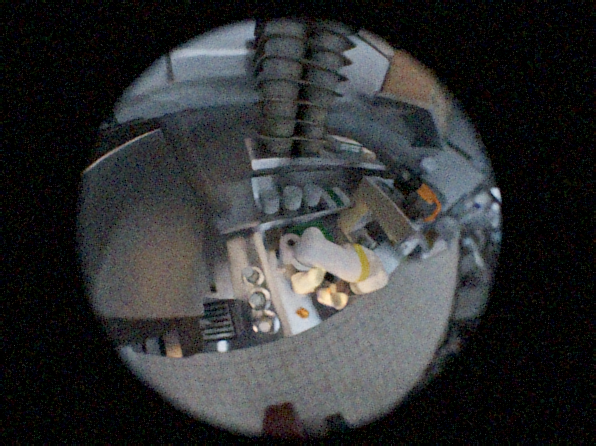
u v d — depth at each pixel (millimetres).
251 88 219
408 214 441
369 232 763
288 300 630
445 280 1433
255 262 756
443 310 987
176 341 137
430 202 323
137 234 125
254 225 816
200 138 294
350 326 1153
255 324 523
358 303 1350
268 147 259
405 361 635
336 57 79
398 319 1123
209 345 395
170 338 135
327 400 490
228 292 544
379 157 666
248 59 130
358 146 354
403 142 564
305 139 239
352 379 659
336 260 260
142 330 67
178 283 217
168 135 220
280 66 96
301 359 897
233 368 732
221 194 544
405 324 1045
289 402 489
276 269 742
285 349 974
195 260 341
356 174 764
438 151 745
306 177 622
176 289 201
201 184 449
